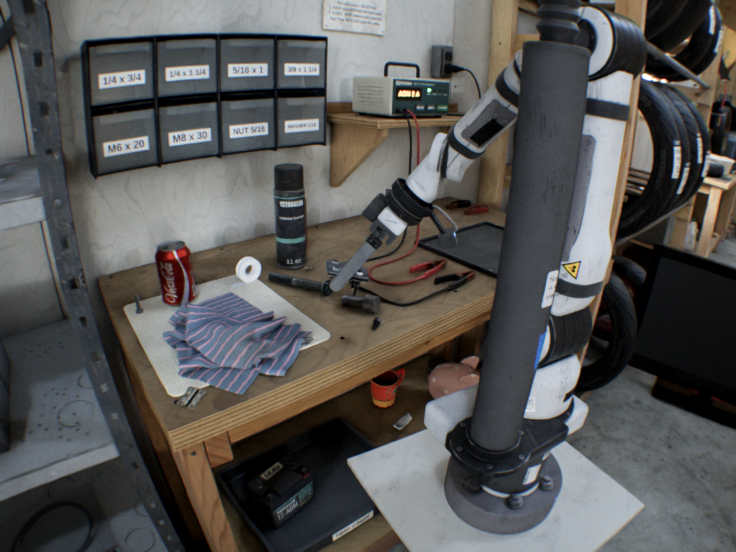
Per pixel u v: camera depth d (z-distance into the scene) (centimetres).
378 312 78.6
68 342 75.1
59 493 78.9
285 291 84.7
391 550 122.7
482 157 160.9
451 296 85.2
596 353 226.4
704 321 174.0
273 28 94.3
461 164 57.7
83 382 64.9
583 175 38.0
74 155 75.5
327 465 123.2
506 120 48.4
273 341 63.2
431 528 54.4
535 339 36.7
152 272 90.2
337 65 109.5
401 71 123.7
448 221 129.2
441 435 49.9
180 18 79.5
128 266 91.6
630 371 210.1
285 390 59.3
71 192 77.6
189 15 80.4
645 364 199.4
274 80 89.4
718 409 173.2
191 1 79.4
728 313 164.9
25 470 46.1
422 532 53.8
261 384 58.8
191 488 58.9
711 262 165.1
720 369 172.6
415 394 155.9
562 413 49.8
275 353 61.3
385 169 133.0
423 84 100.8
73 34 66.5
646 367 199.3
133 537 73.1
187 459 55.4
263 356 60.5
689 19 117.1
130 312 73.5
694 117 162.2
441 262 96.9
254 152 103.5
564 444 68.7
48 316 81.3
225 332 62.0
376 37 113.8
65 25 65.0
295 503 104.2
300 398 61.8
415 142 137.3
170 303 75.1
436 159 58.3
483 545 51.5
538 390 46.3
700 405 177.4
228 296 80.8
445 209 140.9
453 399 52.5
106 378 51.0
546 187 31.2
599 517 54.0
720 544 113.1
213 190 99.9
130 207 87.7
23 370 65.1
